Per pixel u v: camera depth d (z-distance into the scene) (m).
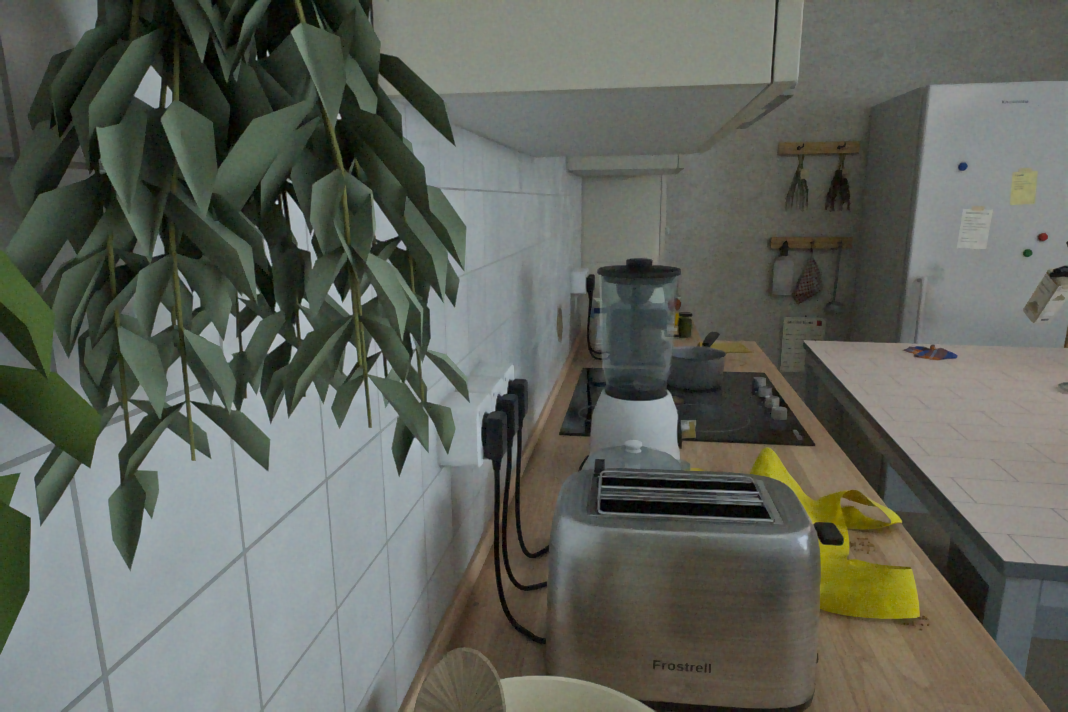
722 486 0.733
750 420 1.516
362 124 0.195
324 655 0.472
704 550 0.619
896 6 3.036
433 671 0.349
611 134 0.889
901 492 2.853
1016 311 2.632
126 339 0.186
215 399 0.343
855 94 3.137
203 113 0.196
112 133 0.175
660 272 1.128
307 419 0.439
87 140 0.174
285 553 0.416
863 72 3.113
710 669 0.639
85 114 0.175
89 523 0.265
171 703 0.316
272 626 0.403
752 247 3.353
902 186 2.738
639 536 0.626
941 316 2.678
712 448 1.364
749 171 3.279
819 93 3.159
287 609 0.420
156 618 0.304
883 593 0.797
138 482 0.191
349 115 0.194
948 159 2.553
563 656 0.667
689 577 0.624
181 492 0.319
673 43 0.512
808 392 2.493
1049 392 1.815
